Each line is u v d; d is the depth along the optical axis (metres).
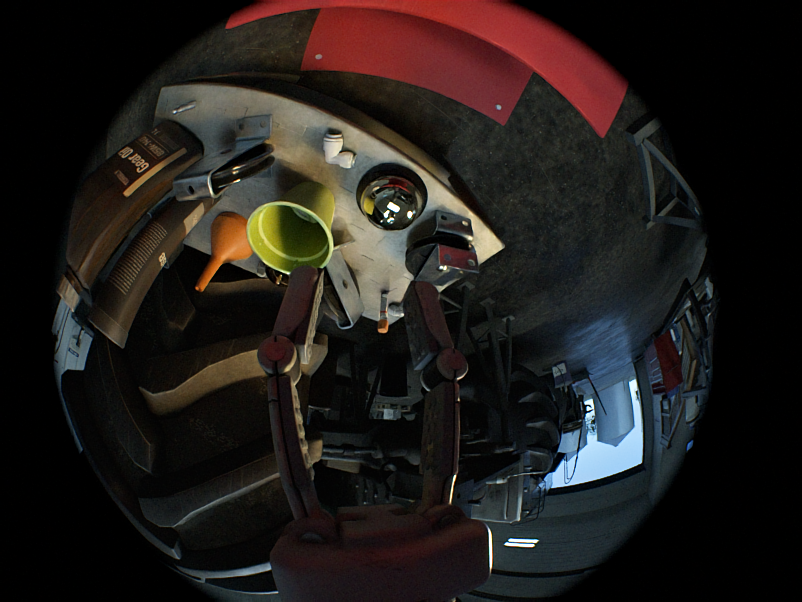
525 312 1.280
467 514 0.421
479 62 0.217
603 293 0.989
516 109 0.329
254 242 0.181
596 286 0.945
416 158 0.389
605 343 1.826
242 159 0.121
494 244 0.267
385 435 1.124
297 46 0.177
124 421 0.090
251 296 0.463
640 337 1.731
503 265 0.934
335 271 0.269
